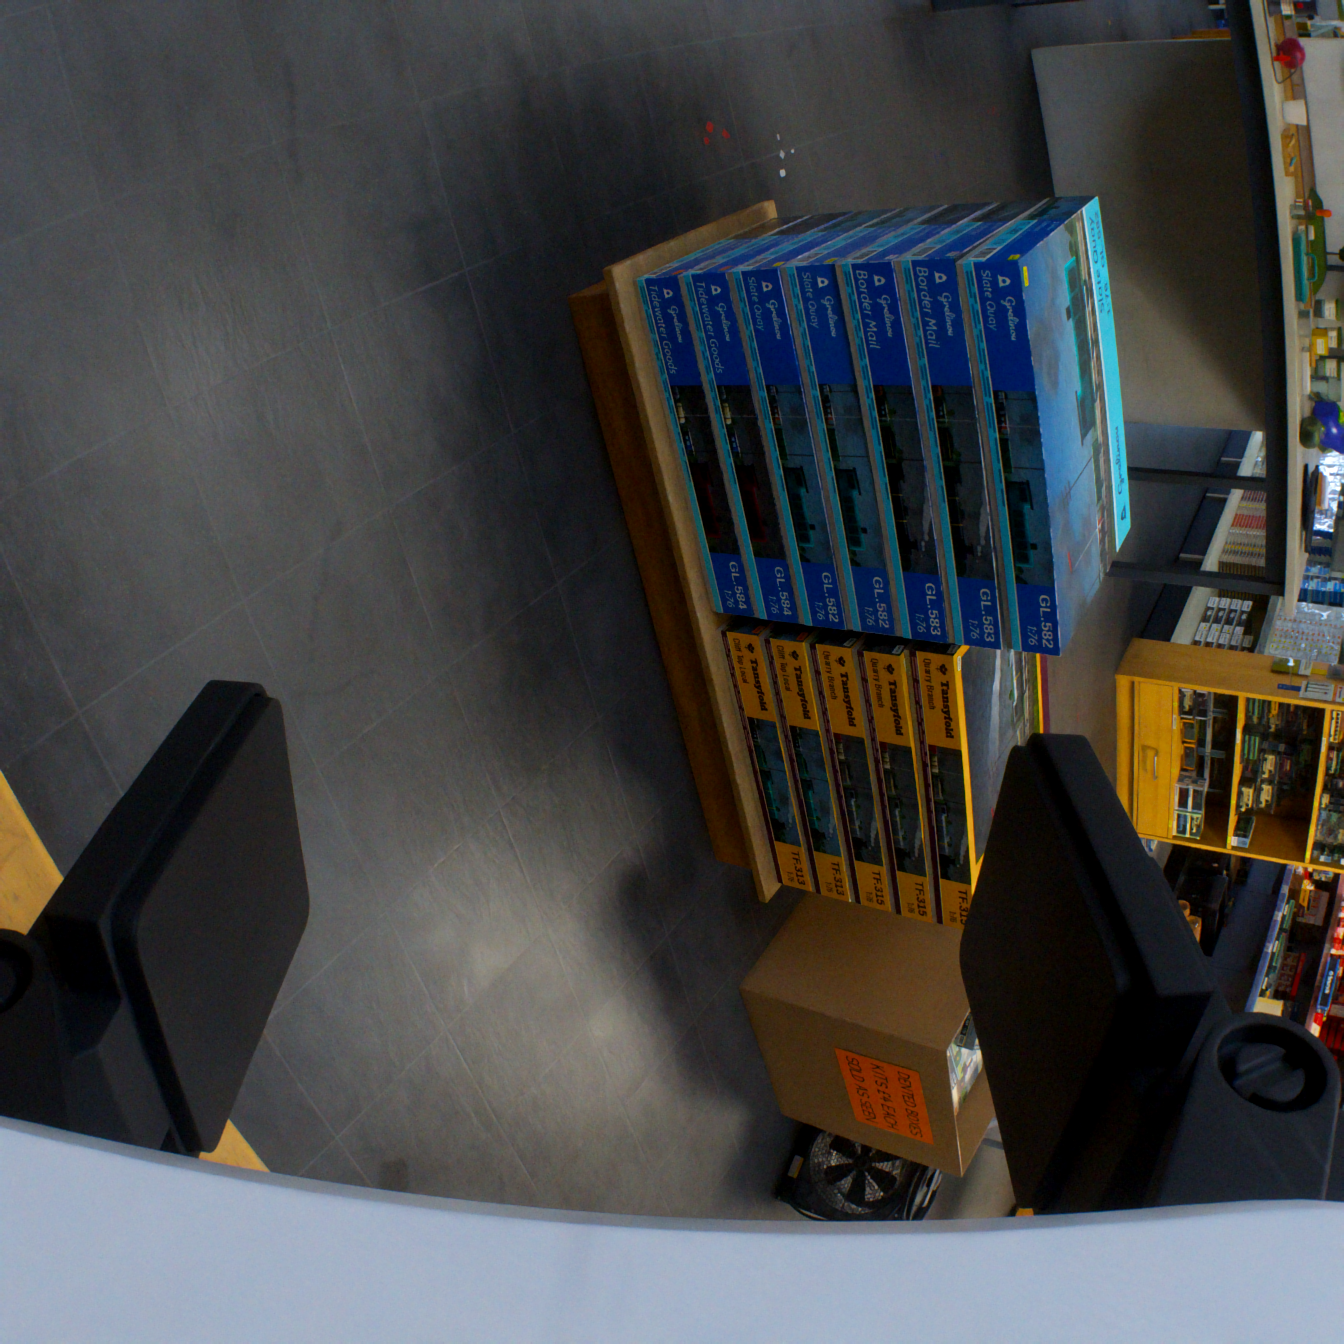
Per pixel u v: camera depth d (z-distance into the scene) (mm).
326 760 1263
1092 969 82
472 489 1397
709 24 1650
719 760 1807
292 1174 1262
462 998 1486
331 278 1177
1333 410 2507
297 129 1101
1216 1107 66
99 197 931
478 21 1274
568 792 1618
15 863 246
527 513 1482
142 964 77
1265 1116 65
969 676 1495
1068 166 2972
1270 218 2116
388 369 1263
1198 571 2700
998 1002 104
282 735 110
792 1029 2061
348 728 1284
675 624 1700
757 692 1674
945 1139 1995
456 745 1429
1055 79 2841
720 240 1547
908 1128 2044
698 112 1658
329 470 1217
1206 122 2647
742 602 1598
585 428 1551
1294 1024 73
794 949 2122
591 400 1553
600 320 1472
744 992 2078
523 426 1454
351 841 1305
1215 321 2954
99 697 1018
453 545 1384
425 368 1308
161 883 80
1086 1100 80
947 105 2396
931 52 2309
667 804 1819
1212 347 3002
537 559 1508
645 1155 1902
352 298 1205
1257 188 2097
